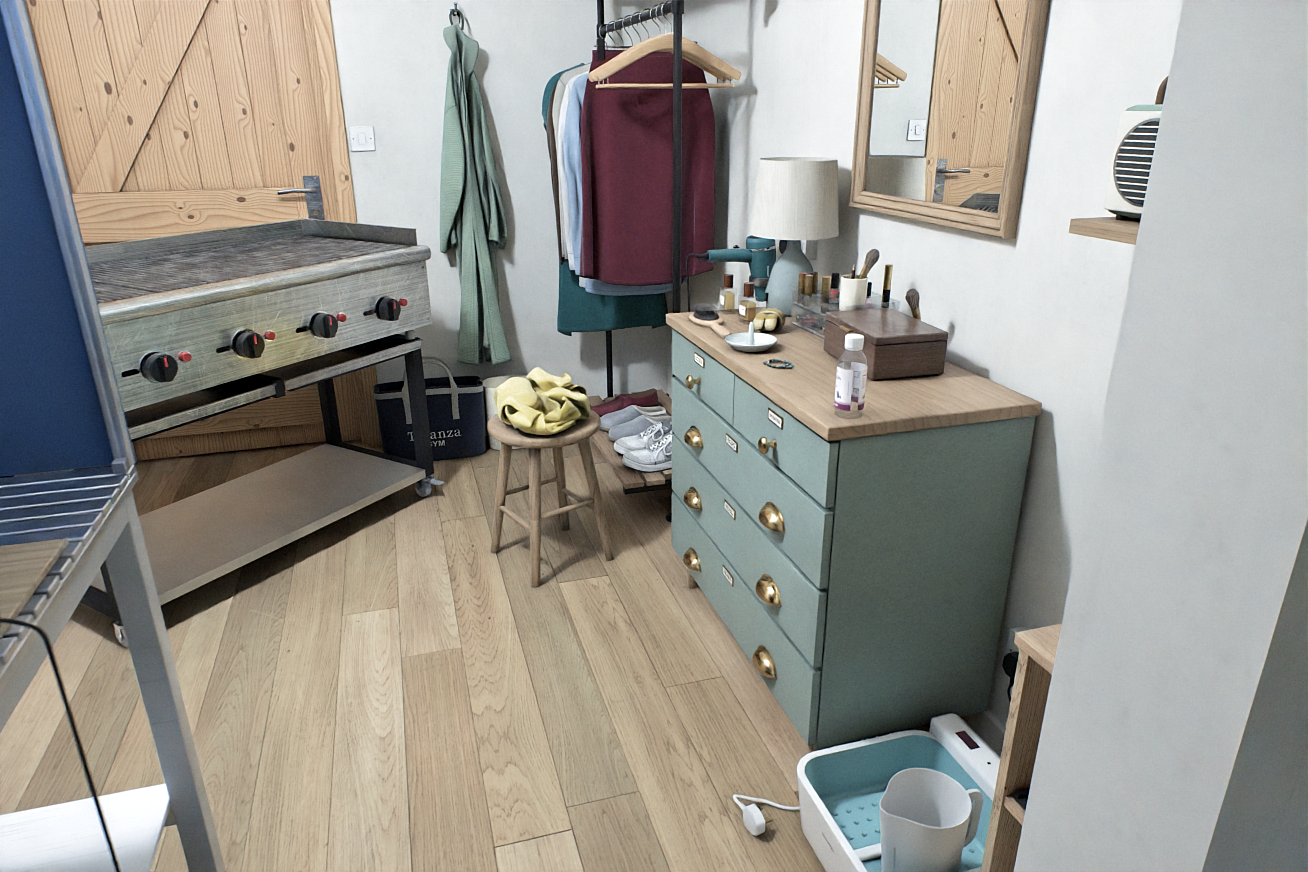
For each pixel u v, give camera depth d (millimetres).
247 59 3055
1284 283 373
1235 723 420
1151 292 439
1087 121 1414
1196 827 449
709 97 2745
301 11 3034
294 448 3554
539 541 2486
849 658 1653
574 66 3098
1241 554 407
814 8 2226
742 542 1925
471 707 2011
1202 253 409
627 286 2982
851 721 1713
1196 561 431
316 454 3167
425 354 3496
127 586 1293
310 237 3007
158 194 3102
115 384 1238
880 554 1585
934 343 1680
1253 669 408
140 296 2070
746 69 2668
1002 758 1267
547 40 3222
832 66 2172
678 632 2292
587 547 2738
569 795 1751
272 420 3491
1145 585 464
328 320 2465
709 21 2911
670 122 2741
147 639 1329
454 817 1699
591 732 1927
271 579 2564
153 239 2623
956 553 1638
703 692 2057
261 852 1622
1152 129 1121
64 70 2915
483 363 3578
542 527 2870
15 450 1234
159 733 1389
